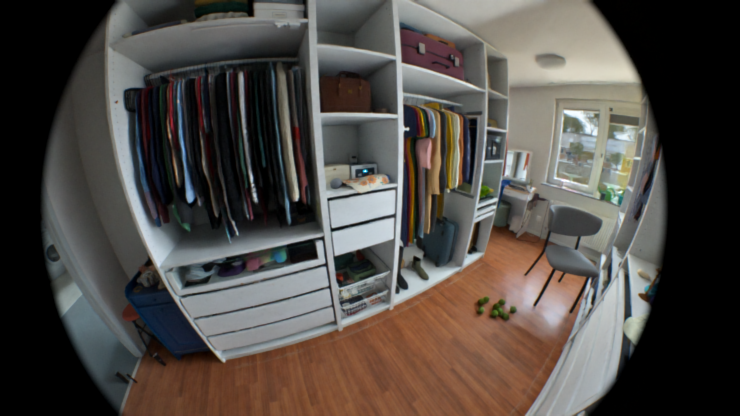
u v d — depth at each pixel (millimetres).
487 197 1889
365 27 1055
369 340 1283
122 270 956
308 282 1104
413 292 1640
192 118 699
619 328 282
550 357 799
